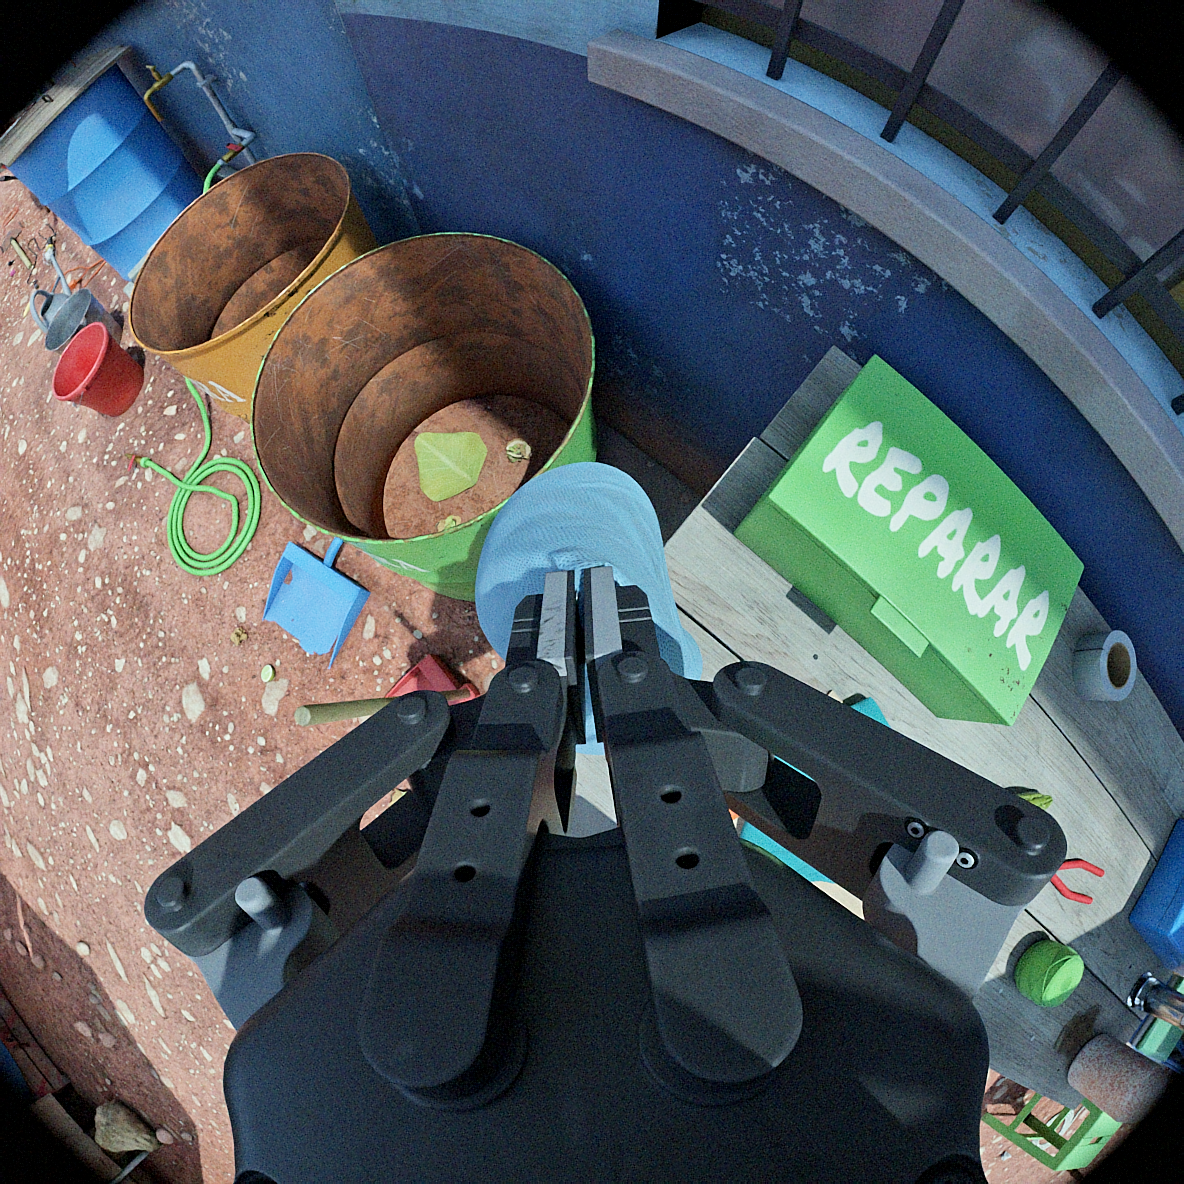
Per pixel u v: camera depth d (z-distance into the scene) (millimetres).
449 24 416
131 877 1182
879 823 62
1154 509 362
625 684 86
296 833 63
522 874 54
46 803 1209
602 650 96
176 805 1210
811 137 320
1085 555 498
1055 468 451
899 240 354
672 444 1170
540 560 144
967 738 488
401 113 643
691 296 692
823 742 70
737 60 333
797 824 80
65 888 1170
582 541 155
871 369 413
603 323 915
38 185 797
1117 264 248
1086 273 303
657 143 472
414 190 862
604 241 701
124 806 1211
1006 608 385
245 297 1134
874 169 313
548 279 772
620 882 57
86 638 1279
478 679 1257
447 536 720
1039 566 390
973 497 398
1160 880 426
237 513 1310
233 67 671
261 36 538
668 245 626
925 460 402
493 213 796
